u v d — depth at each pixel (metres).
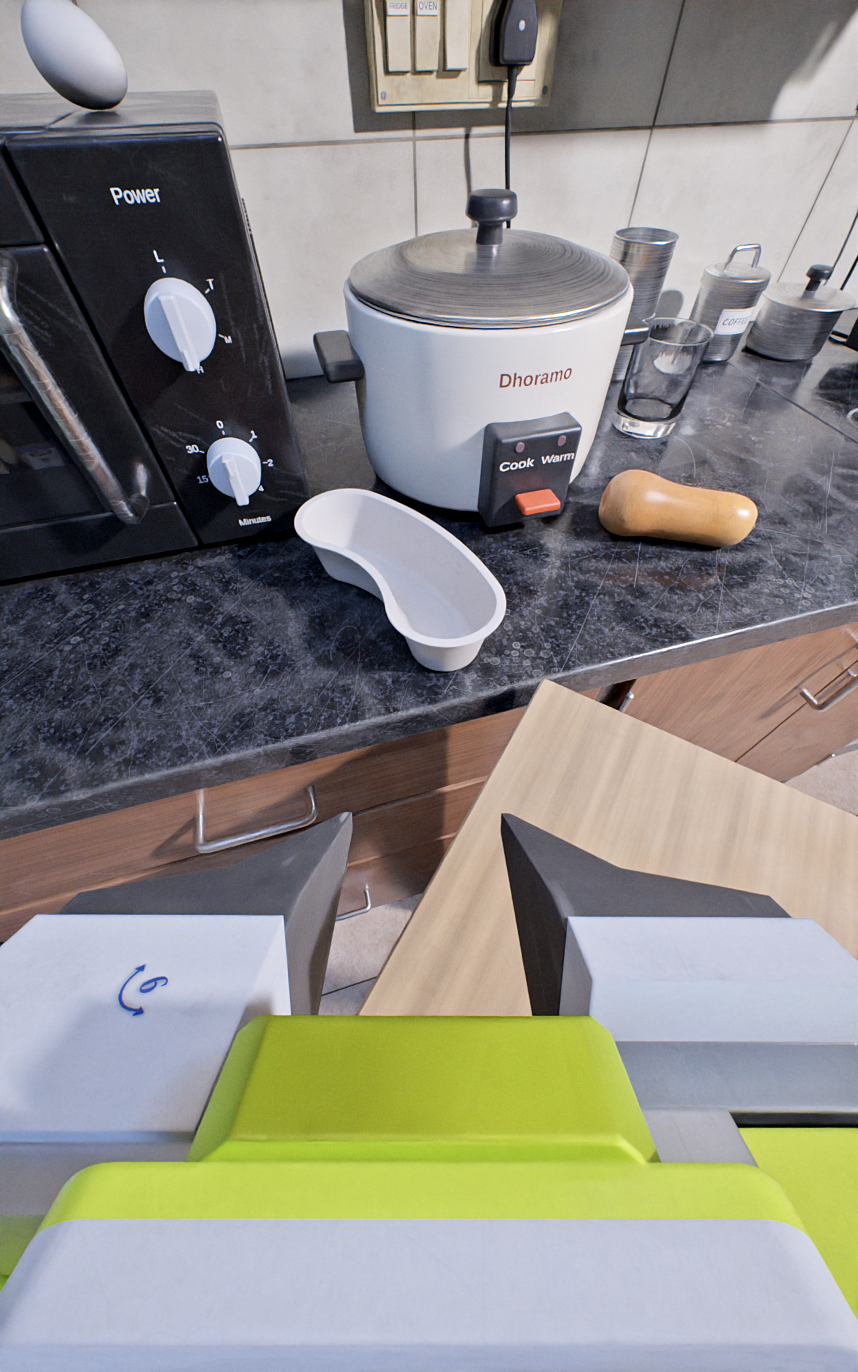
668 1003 0.060
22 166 0.234
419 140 0.516
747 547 0.439
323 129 0.491
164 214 0.260
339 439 0.563
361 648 0.370
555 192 0.583
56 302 0.275
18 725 0.330
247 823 0.460
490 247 0.365
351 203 0.540
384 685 0.348
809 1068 0.059
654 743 0.297
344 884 0.737
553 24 0.460
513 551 0.438
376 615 0.391
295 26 0.437
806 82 0.567
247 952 0.063
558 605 0.396
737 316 0.634
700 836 0.263
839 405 0.605
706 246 0.676
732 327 0.644
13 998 0.056
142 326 0.294
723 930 0.068
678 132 0.571
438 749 0.449
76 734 0.326
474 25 0.448
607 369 0.387
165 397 0.327
